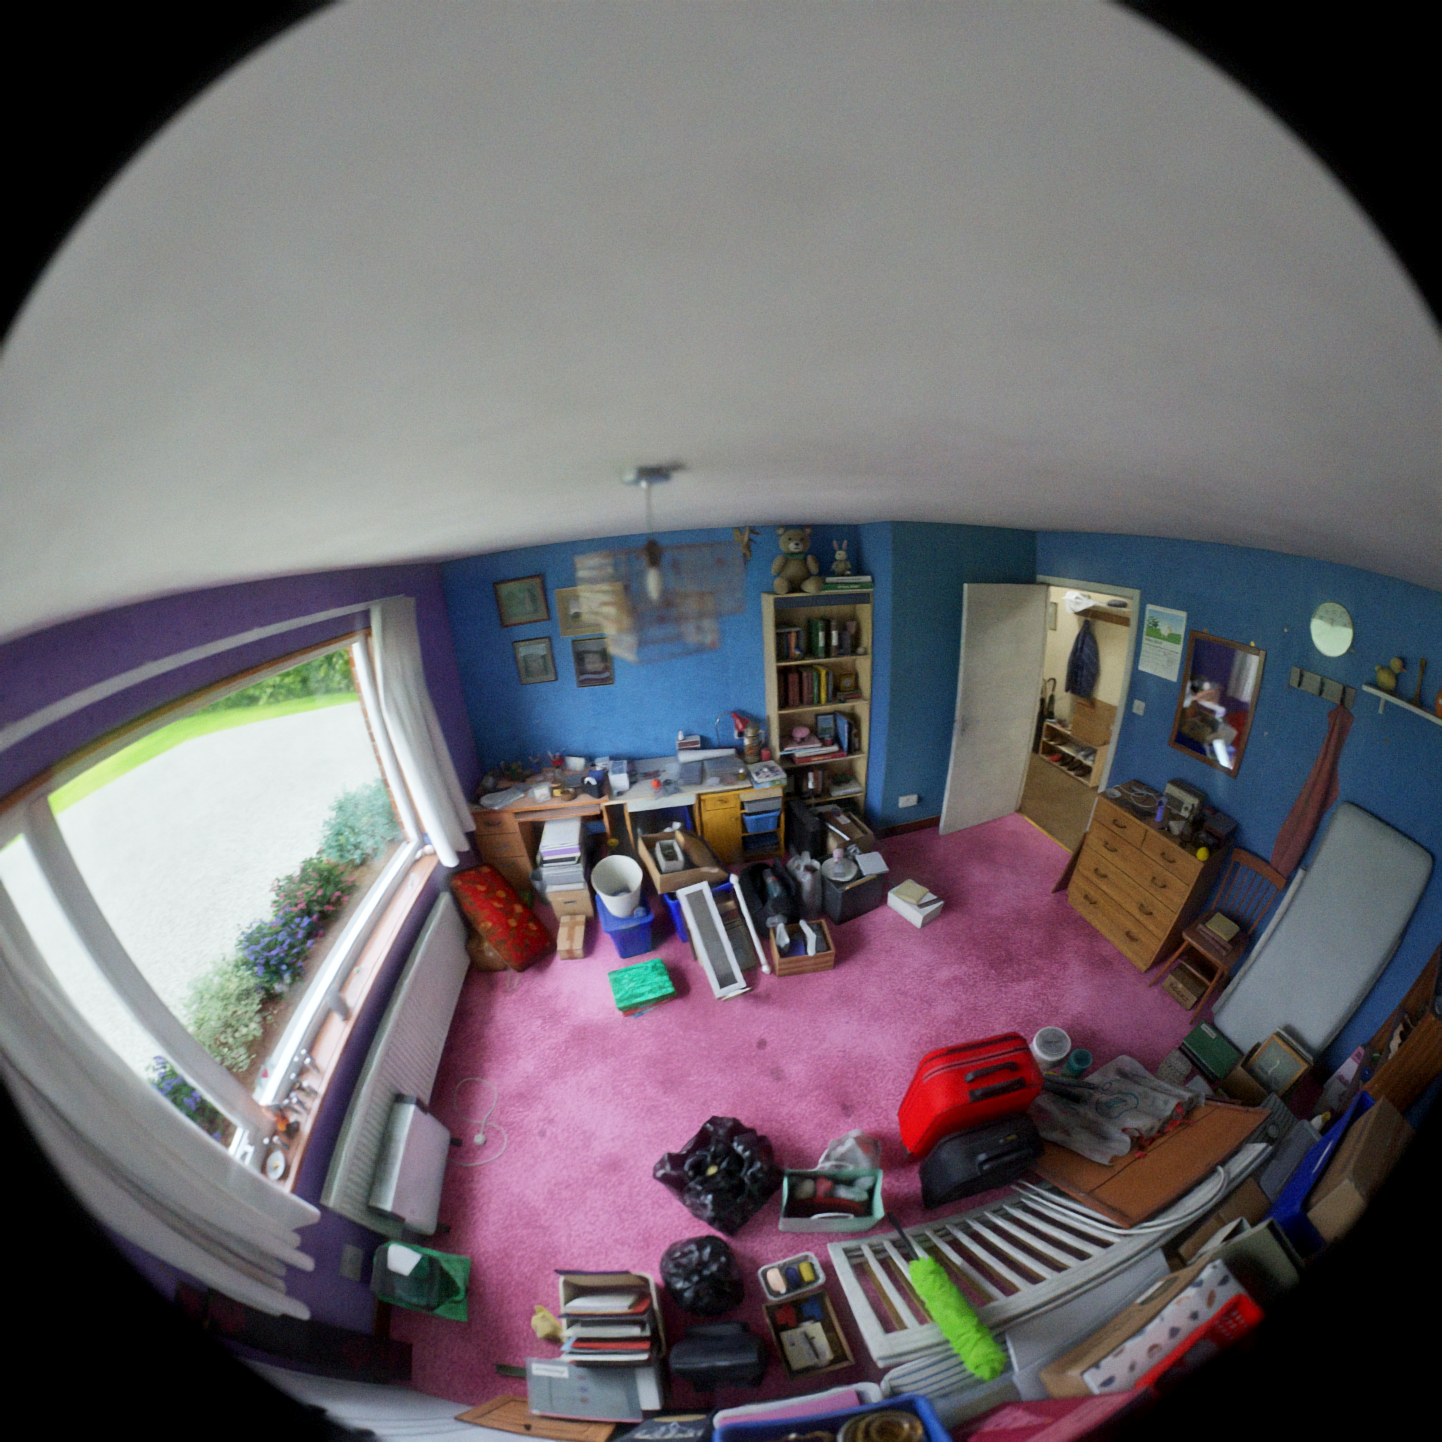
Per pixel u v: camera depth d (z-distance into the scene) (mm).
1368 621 676
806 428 621
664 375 389
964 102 56
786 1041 1942
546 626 3102
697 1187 1127
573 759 3327
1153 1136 752
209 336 97
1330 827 880
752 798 3146
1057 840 3127
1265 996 976
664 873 2496
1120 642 3469
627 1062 1853
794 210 150
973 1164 897
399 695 2030
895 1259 761
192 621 805
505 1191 1130
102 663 457
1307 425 164
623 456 732
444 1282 601
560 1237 973
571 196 124
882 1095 1582
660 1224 1077
